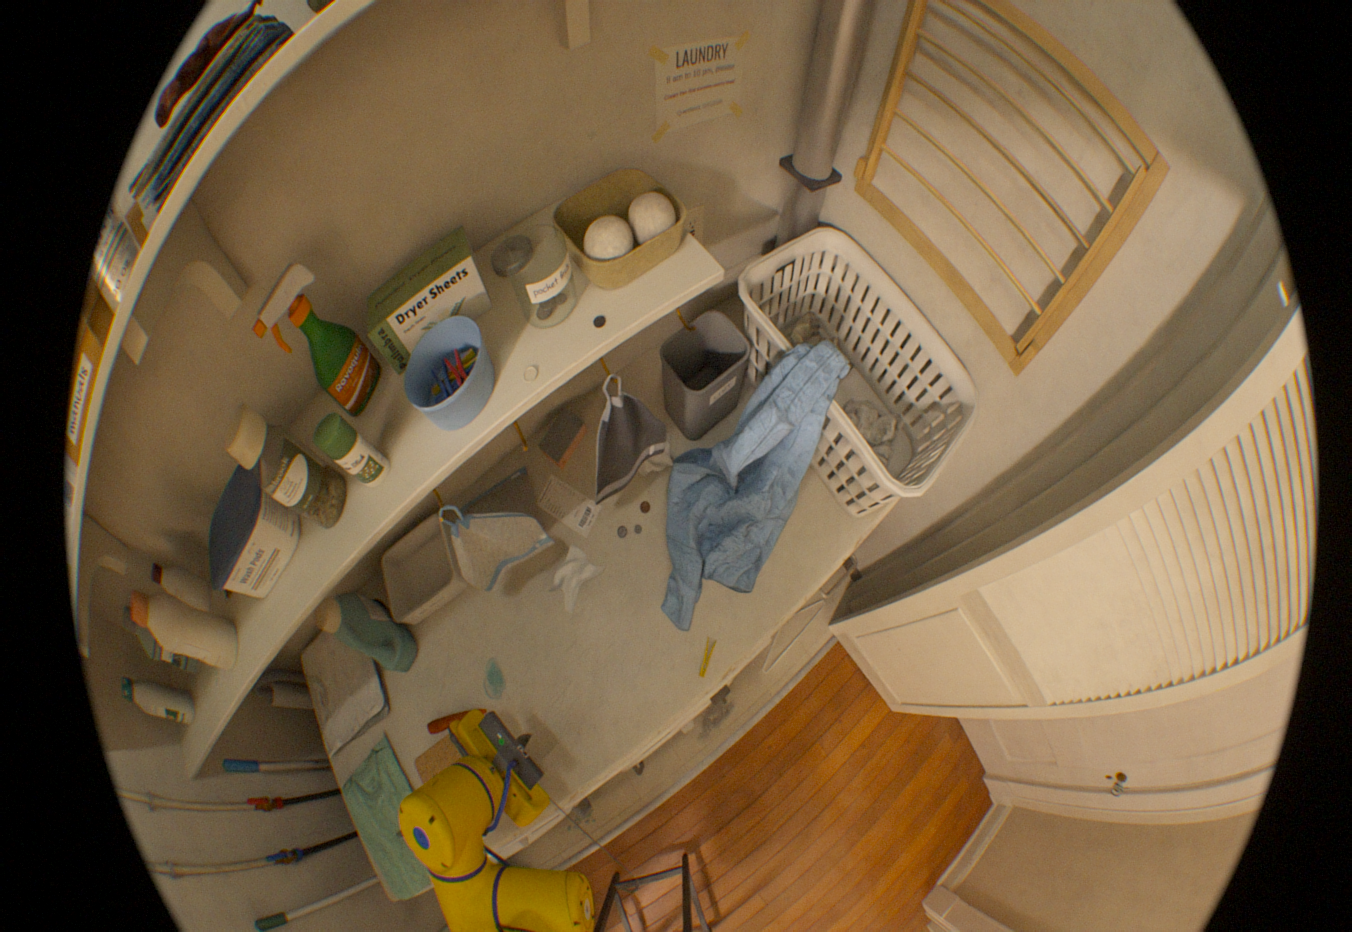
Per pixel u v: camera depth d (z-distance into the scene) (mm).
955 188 577
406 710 734
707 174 741
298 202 261
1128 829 496
